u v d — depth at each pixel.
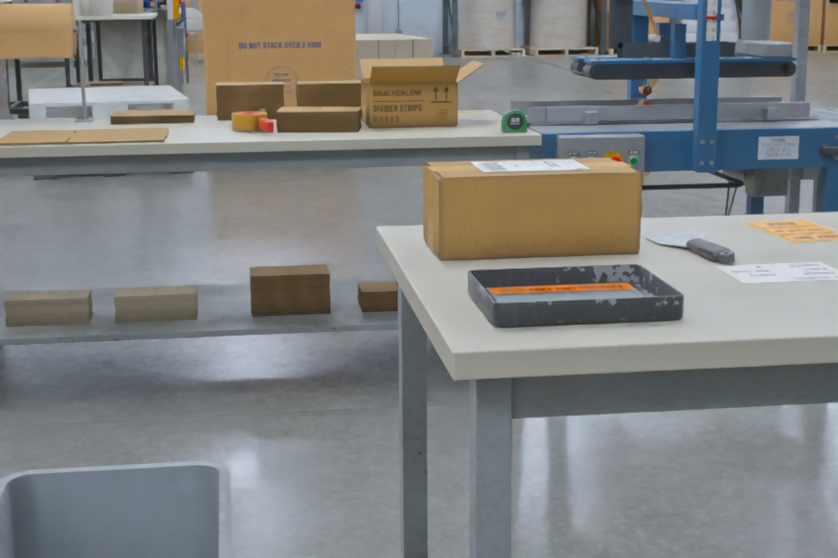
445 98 4.309
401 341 2.128
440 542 3.085
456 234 1.881
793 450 3.667
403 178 8.677
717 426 3.866
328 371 4.432
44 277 5.861
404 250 1.961
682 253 1.926
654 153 4.224
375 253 6.323
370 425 3.895
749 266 1.835
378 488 3.414
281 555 3.022
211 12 8.950
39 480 1.942
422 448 2.170
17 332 4.152
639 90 4.533
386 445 3.728
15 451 3.700
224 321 4.268
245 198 7.930
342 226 7.016
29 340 4.088
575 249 1.909
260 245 6.531
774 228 2.103
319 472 3.527
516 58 21.328
